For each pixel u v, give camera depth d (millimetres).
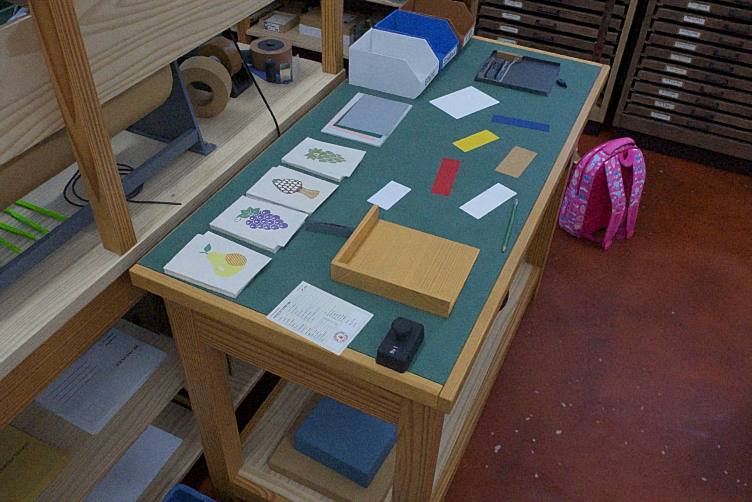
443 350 1057
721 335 2315
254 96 1666
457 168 1450
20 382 1099
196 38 1267
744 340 2301
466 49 1920
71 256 1195
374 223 1283
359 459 1588
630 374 2171
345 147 1484
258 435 1747
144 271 1171
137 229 1258
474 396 1866
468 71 1812
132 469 1696
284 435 1750
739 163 3072
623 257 2616
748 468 1919
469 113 1635
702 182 3035
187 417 1828
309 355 1079
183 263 1172
